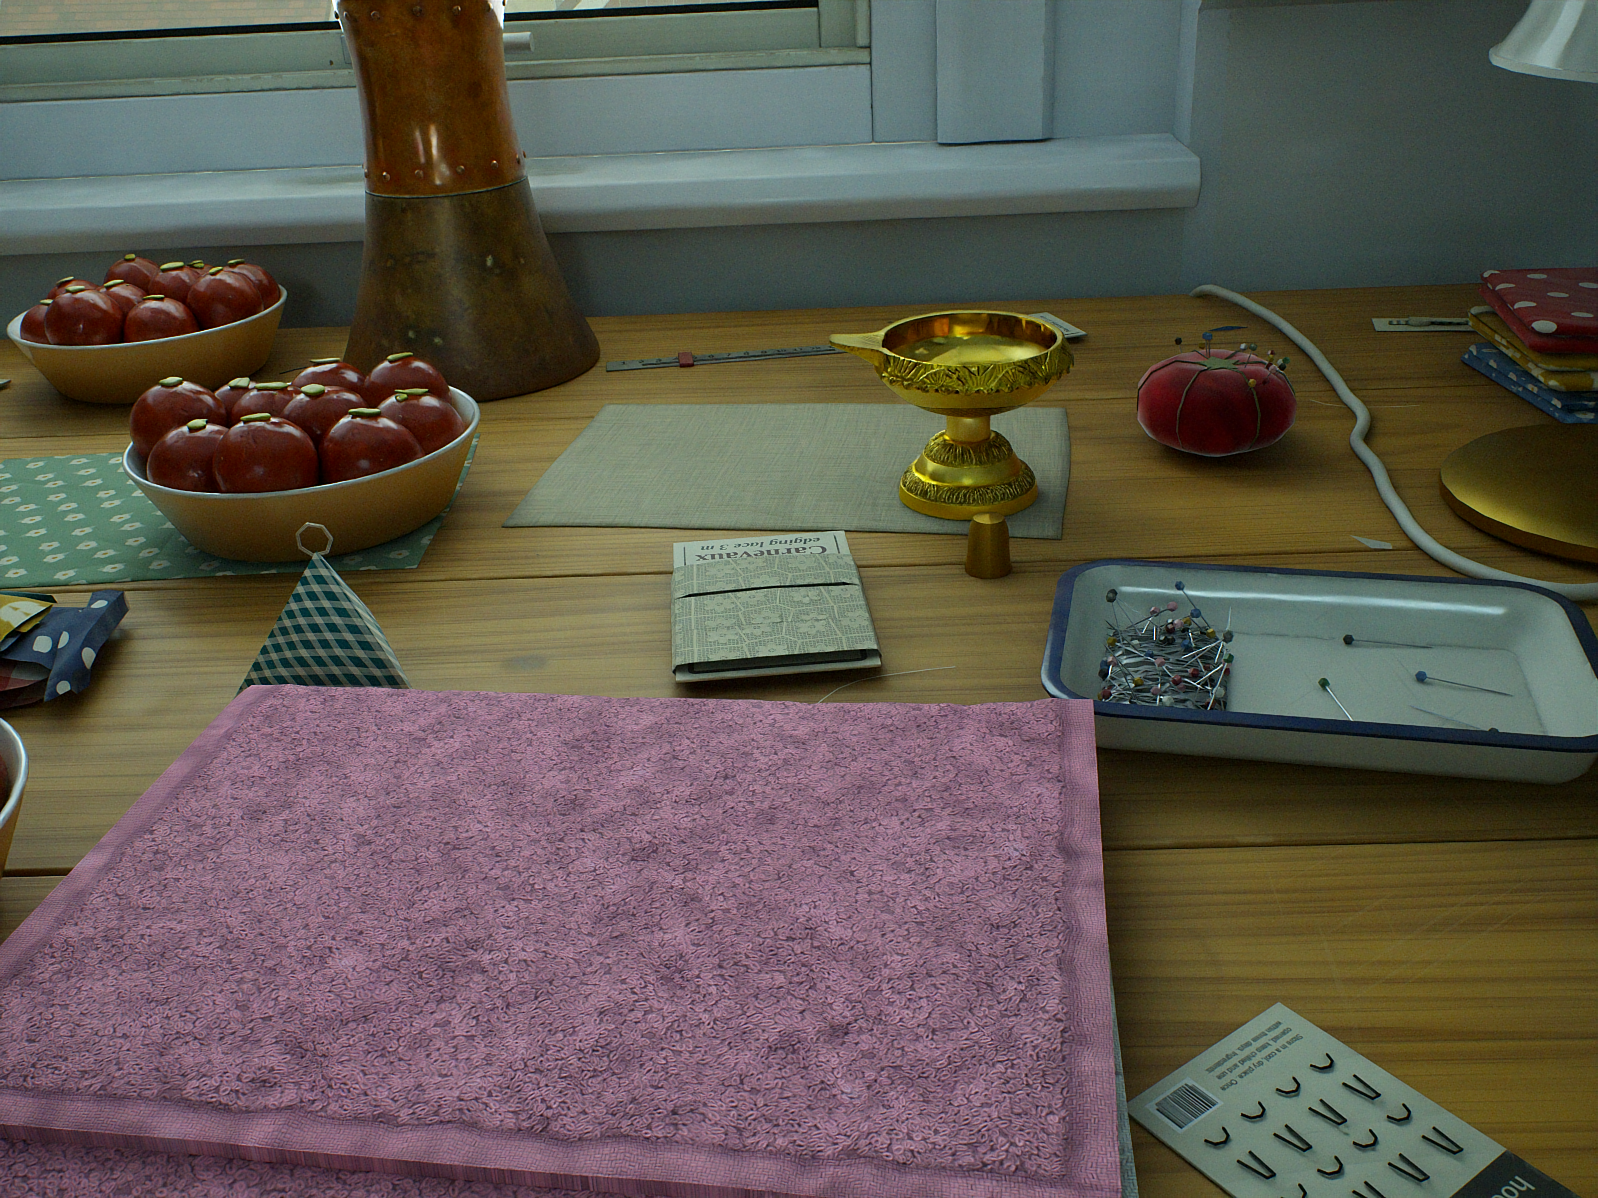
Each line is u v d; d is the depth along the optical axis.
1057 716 0.440
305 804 0.420
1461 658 0.505
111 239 0.943
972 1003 0.336
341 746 0.448
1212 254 0.977
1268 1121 0.331
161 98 1.000
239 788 0.429
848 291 0.993
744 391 0.804
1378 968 0.375
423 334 0.802
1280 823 0.432
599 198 0.926
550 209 0.927
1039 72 0.962
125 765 0.489
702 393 0.804
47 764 0.492
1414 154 0.947
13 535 0.668
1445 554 0.574
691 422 0.761
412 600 0.591
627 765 0.431
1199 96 0.934
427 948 0.362
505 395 0.809
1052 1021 0.330
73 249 0.949
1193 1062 0.348
